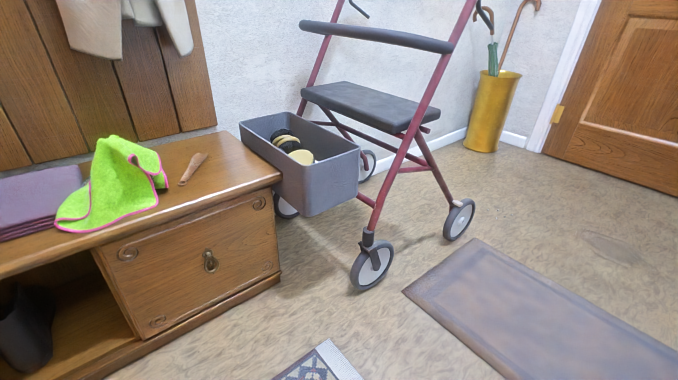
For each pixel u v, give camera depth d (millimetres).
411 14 1426
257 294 1043
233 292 945
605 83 1653
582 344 899
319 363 845
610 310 1008
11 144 769
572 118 1807
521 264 1164
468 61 1868
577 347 891
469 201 1199
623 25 1529
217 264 846
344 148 901
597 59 1641
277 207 1304
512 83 1778
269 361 854
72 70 781
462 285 1076
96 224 625
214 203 758
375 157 1624
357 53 1330
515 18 1837
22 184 713
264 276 1000
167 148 958
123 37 815
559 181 1707
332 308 1001
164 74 908
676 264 1187
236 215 831
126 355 806
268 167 863
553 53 1793
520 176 1748
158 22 766
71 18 688
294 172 789
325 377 815
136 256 709
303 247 1238
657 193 1616
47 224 625
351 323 956
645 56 1505
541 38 1814
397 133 869
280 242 1261
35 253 573
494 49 1697
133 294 744
